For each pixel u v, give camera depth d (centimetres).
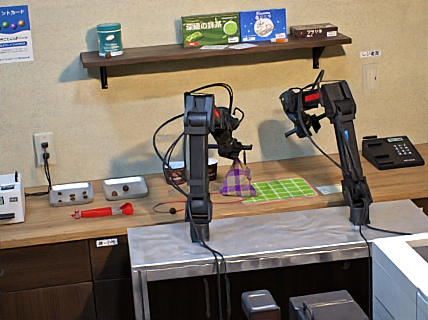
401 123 377.4
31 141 350.9
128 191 342.5
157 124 358.3
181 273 272.4
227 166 366.0
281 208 316.9
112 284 313.8
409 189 326.9
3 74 342.0
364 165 356.9
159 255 276.4
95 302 316.8
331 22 360.0
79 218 317.4
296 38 346.2
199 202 283.5
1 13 335.7
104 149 357.1
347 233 284.6
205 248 279.7
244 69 358.7
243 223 298.2
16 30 338.4
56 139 352.5
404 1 363.2
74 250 307.9
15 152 350.9
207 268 273.1
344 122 289.5
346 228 288.7
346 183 290.4
